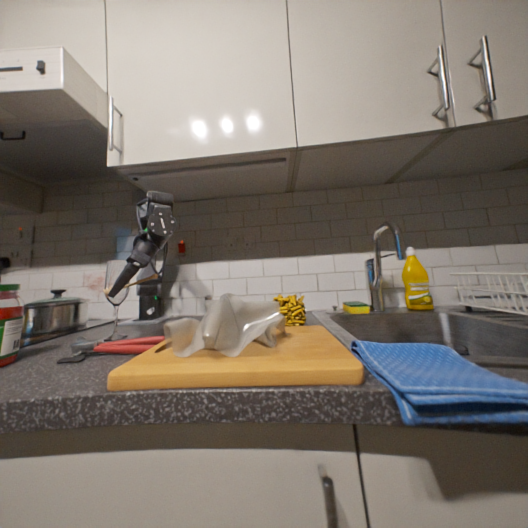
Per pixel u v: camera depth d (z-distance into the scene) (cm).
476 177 86.4
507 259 81.6
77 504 28.9
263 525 26.6
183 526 27.4
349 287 85.4
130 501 28.3
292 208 91.9
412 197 87.7
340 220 89.3
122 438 29.4
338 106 61.4
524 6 59.9
